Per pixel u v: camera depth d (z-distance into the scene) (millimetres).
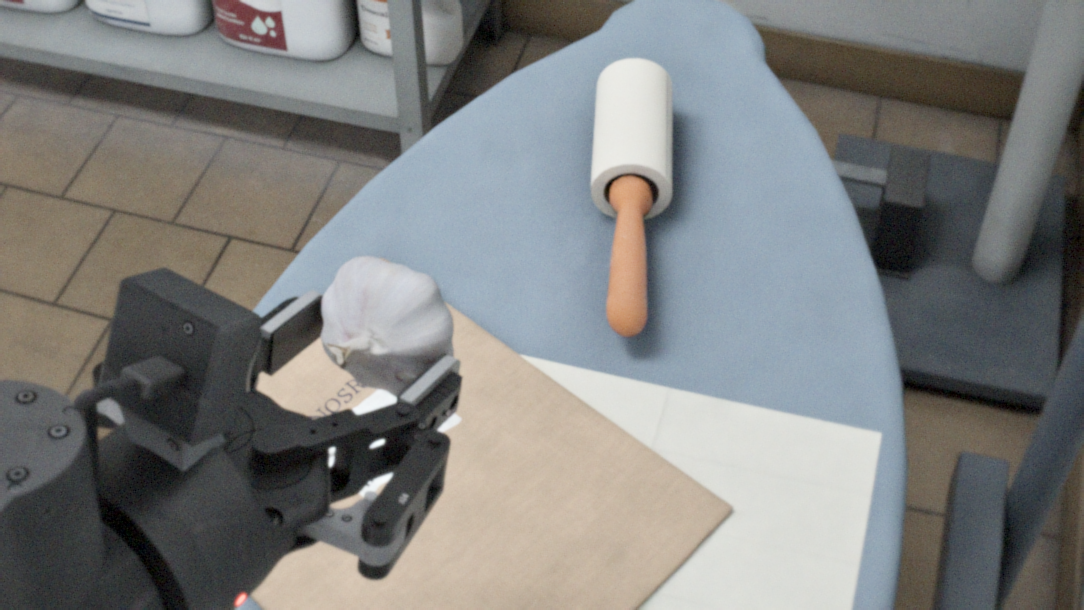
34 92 2477
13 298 2135
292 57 2285
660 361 858
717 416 826
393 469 544
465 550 765
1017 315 1954
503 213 951
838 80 2384
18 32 2375
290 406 840
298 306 591
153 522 446
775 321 875
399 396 549
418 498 506
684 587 747
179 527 450
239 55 2304
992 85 2287
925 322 1954
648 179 952
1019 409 1910
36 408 413
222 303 454
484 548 766
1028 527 903
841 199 948
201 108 2427
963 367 1895
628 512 778
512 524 776
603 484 792
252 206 2256
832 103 2372
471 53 2500
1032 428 1886
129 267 2172
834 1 2291
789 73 2407
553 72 1050
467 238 936
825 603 735
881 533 764
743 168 972
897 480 791
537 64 1061
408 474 511
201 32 2351
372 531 484
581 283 905
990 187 2134
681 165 976
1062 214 2087
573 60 1059
